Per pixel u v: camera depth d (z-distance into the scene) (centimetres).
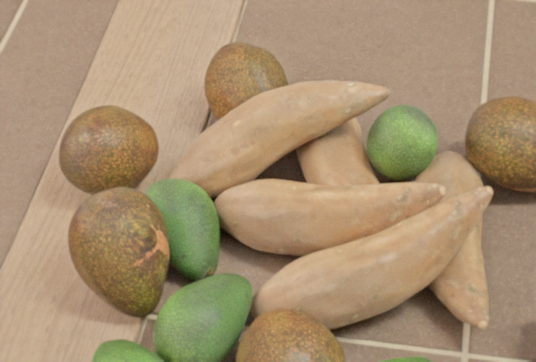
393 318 95.6
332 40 120.6
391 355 93.1
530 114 100.5
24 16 123.9
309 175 102.8
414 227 91.8
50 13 124.2
